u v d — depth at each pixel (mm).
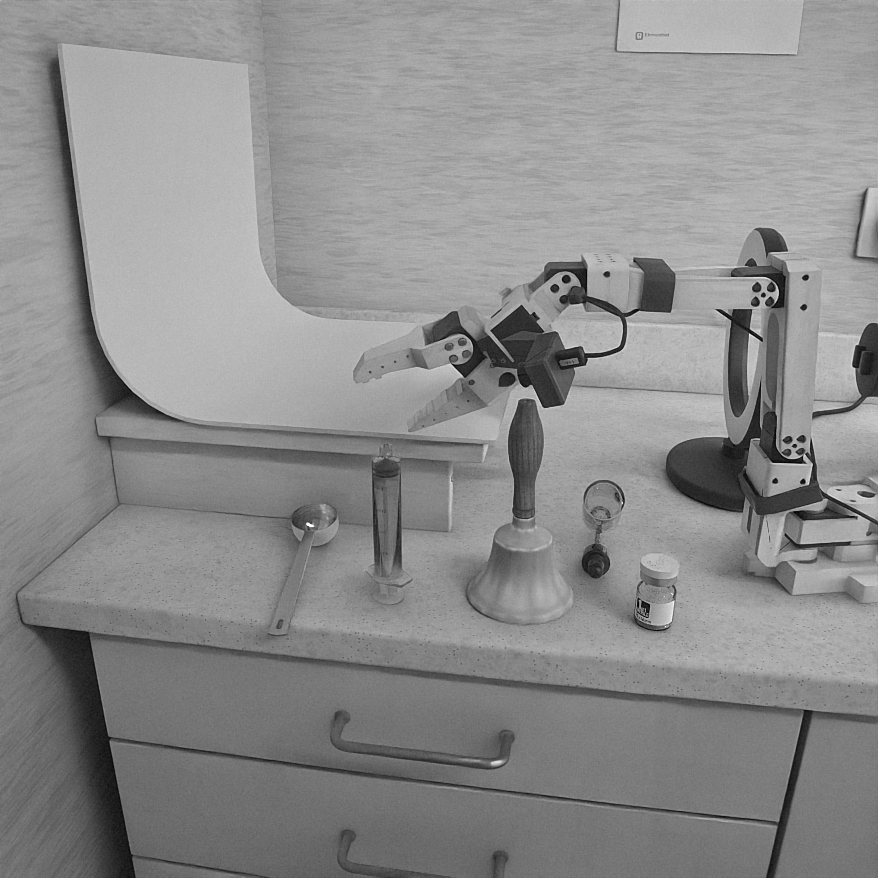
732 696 581
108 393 773
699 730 608
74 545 725
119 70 713
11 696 658
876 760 593
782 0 958
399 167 1101
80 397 729
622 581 679
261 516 781
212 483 776
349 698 649
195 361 826
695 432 993
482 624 622
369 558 711
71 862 756
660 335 1108
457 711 636
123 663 674
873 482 667
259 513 779
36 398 668
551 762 640
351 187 1121
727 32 980
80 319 720
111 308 731
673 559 612
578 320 1124
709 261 1081
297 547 727
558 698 617
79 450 733
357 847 706
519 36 1021
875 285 1057
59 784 731
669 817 641
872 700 564
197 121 865
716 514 793
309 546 691
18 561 658
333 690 648
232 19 974
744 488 659
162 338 803
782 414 604
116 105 713
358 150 1102
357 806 689
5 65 599
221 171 932
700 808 633
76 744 755
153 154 782
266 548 725
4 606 644
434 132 1078
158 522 768
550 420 1027
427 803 675
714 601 652
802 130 1007
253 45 1041
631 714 612
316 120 1096
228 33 967
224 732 683
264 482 766
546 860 677
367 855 708
